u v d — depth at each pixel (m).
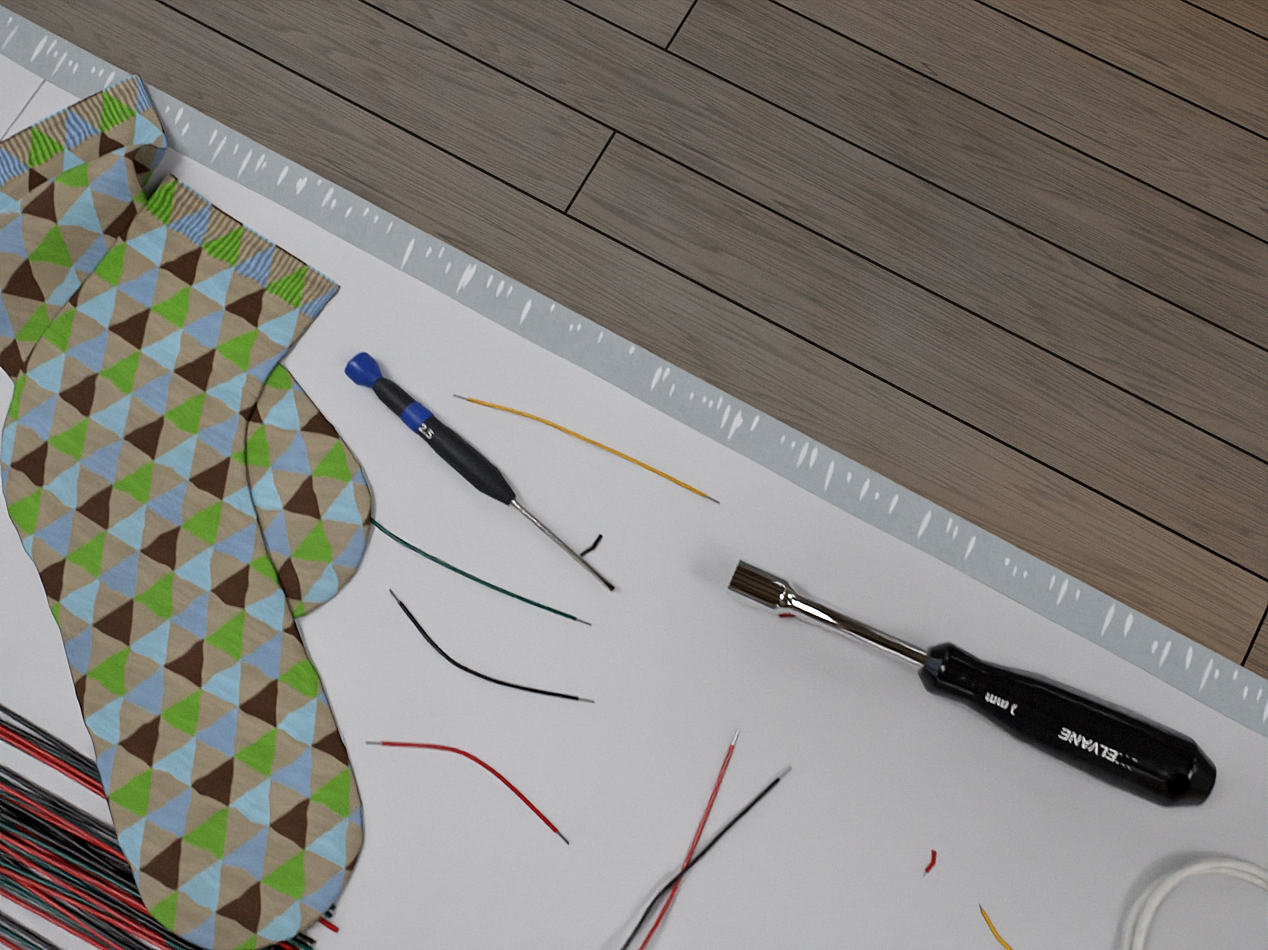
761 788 0.415
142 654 0.422
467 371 0.448
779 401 1.221
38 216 0.441
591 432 0.442
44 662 0.424
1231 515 1.195
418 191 1.272
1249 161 1.278
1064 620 0.427
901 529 0.434
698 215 1.265
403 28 1.314
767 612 0.414
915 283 1.249
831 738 0.418
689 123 1.288
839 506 0.436
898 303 1.244
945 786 0.415
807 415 1.218
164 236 0.453
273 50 1.308
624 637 0.426
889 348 1.233
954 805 0.413
